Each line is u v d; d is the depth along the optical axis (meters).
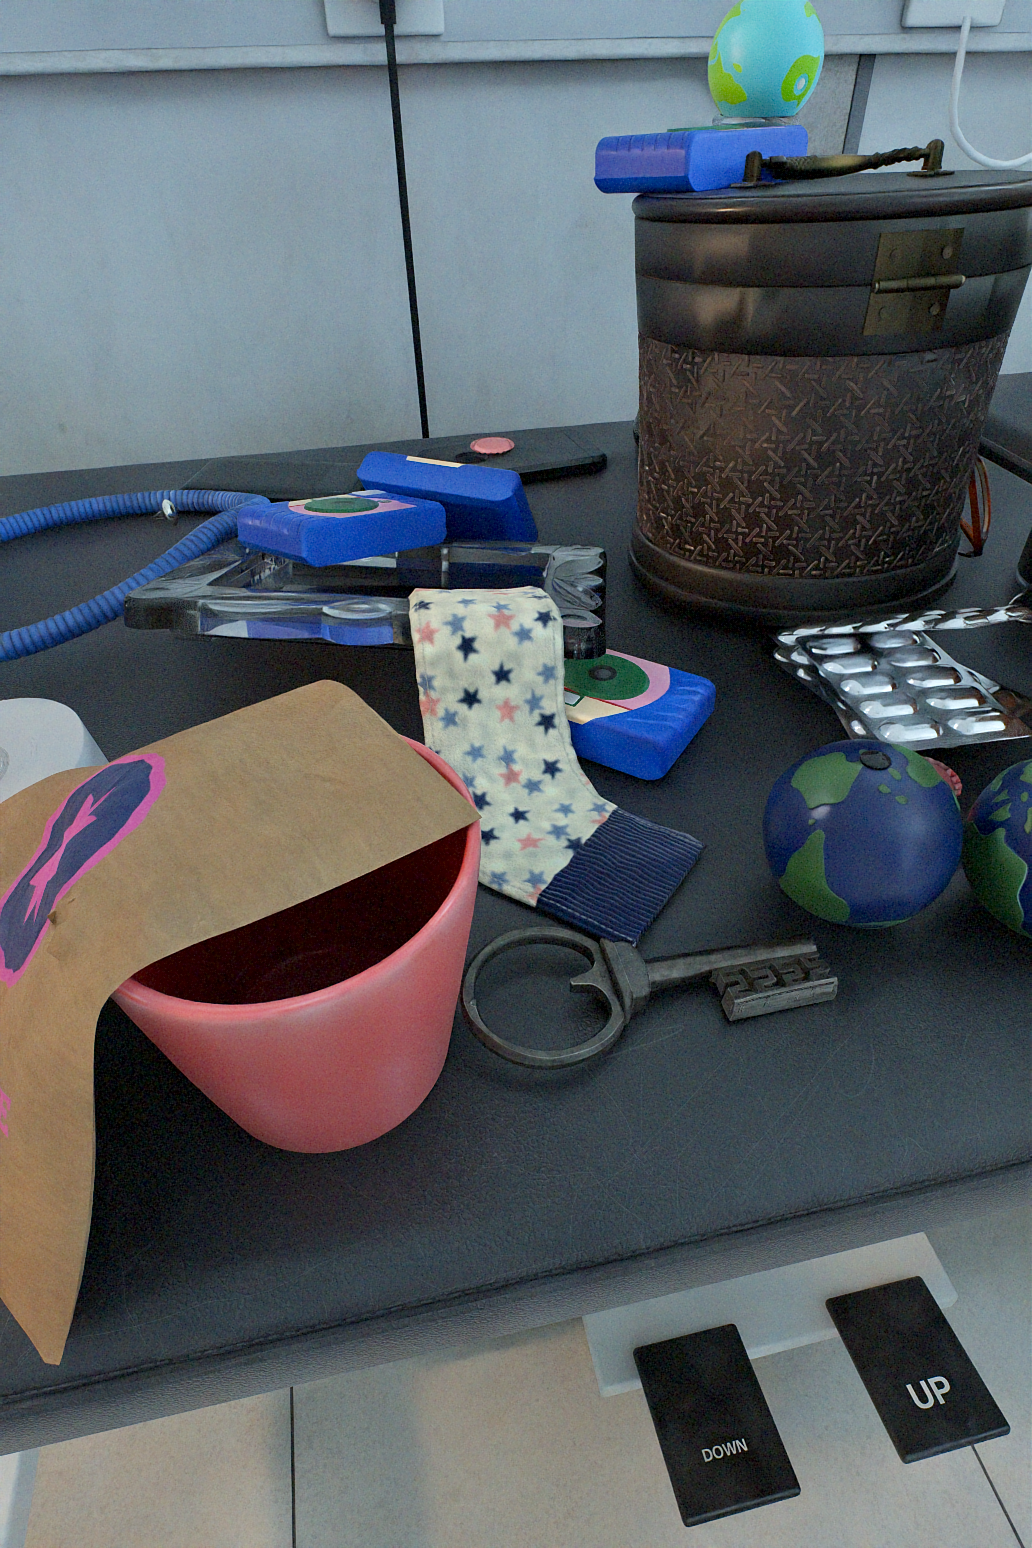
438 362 0.823
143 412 0.797
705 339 0.416
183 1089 0.282
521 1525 0.744
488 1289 0.248
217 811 0.235
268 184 0.710
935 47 0.704
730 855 0.359
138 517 0.630
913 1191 0.268
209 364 0.784
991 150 0.806
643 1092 0.279
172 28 0.603
